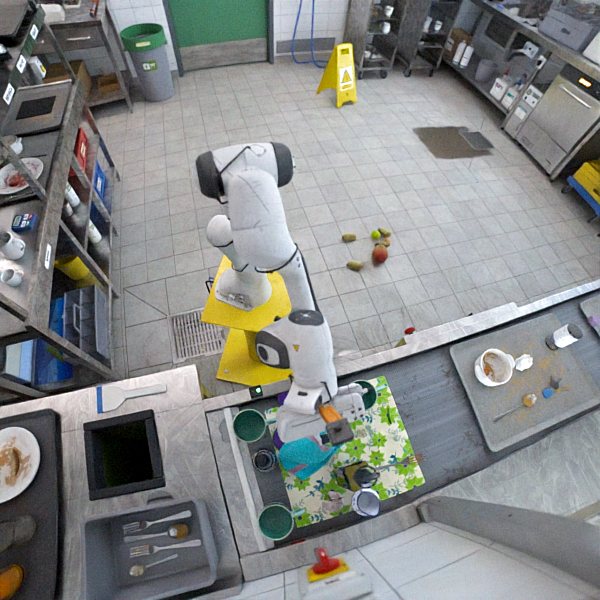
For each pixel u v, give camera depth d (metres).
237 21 3.199
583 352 1.045
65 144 1.500
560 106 2.513
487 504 0.583
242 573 0.716
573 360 1.022
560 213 2.630
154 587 0.643
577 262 2.358
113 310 2.003
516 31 2.786
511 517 0.476
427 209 2.523
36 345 1.684
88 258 1.657
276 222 0.605
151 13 2.826
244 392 0.931
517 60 3.350
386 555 0.634
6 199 1.290
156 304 2.039
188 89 3.330
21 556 0.701
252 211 0.585
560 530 0.382
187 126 2.959
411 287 2.165
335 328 2.005
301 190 2.554
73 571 0.696
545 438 0.897
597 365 1.021
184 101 3.197
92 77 3.105
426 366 1.010
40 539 0.719
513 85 3.047
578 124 2.416
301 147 2.824
